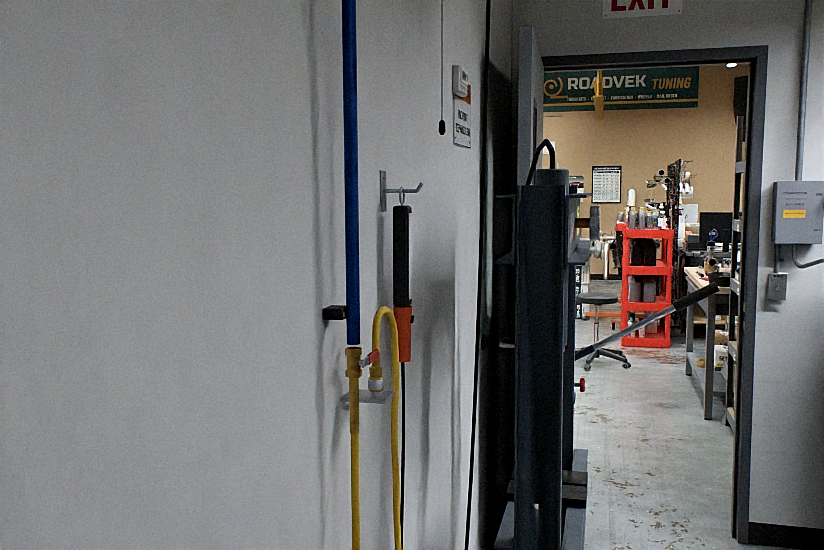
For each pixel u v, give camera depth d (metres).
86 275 0.685
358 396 1.271
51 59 0.639
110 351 0.720
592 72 13.371
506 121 3.446
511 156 3.592
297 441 1.163
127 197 0.740
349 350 1.255
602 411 5.607
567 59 3.494
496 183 3.181
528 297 1.668
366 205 1.471
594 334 7.100
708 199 13.157
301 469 1.181
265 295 1.042
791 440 3.447
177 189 0.825
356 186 1.231
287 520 1.133
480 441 2.904
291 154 1.118
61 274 0.654
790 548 3.494
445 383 2.241
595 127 13.457
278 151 1.074
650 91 13.183
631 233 7.770
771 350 3.427
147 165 0.771
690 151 13.145
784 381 3.428
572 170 13.619
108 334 0.717
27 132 0.614
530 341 1.677
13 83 0.599
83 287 0.681
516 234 1.625
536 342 1.674
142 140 0.762
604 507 3.926
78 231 0.674
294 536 1.160
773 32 3.298
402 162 1.721
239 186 0.963
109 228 0.715
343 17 1.204
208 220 0.890
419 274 1.900
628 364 6.906
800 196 3.252
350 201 1.230
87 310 0.687
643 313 9.349
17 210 0.605
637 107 13.264
